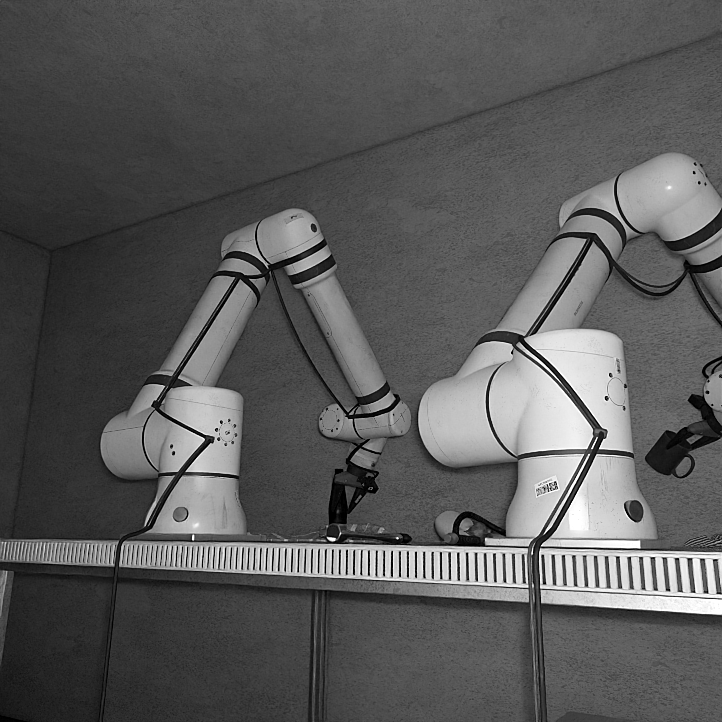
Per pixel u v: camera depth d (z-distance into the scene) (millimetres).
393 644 2388
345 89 2568
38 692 3270
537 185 2493
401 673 2349
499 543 901
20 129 2855
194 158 3051
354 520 2580
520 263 2458
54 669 3249
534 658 766
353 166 2975
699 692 1892
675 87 2307
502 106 2646
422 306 2633
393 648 2385
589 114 2448
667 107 2305
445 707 2245
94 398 3547
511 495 2287
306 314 2928
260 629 2691
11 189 3351
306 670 2544
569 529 857
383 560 945
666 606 778
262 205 3217
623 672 1999
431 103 2643
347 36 2299
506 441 1009
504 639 2195
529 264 2439
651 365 2147
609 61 2403
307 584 1048
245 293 1684
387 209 2826
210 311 1622
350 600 2513
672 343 2129
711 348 2068
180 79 2527
